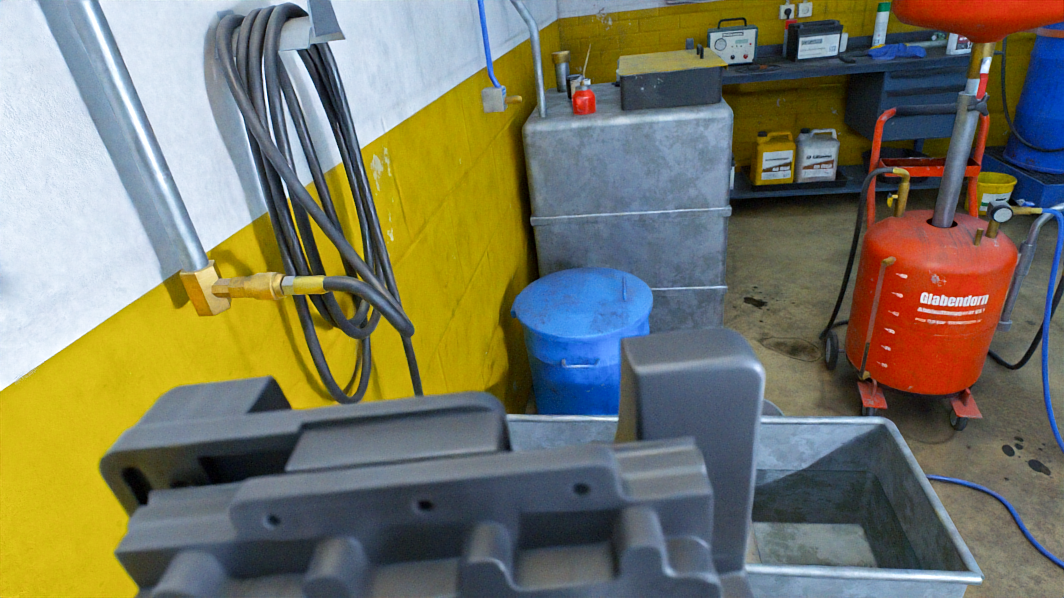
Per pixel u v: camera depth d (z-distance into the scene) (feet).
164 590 0.228
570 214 6.817
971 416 5.654
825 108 11.808
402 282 3.449
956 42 9.264
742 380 0.283
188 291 1.631
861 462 3.845
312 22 1.872
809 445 3.834
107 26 1.341
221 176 1.953
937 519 3.044
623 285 5.410
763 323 8.106
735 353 0.282
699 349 0.289
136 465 0.269
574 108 6.512
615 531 0.238
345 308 2.762
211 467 0.278
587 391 5.384
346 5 2.864
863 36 10.992
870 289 5.760
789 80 11.643
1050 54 9.486
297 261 2.055
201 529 0.247
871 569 2.776
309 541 0.243
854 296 6.146
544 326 5.201
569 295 5.537
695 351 0.288
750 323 8.143
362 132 2.996
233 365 1.981
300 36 1.869
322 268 2.084
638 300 5.398
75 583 1.395
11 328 1.273
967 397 5.723
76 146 1.439
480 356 5.099
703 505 0.239
